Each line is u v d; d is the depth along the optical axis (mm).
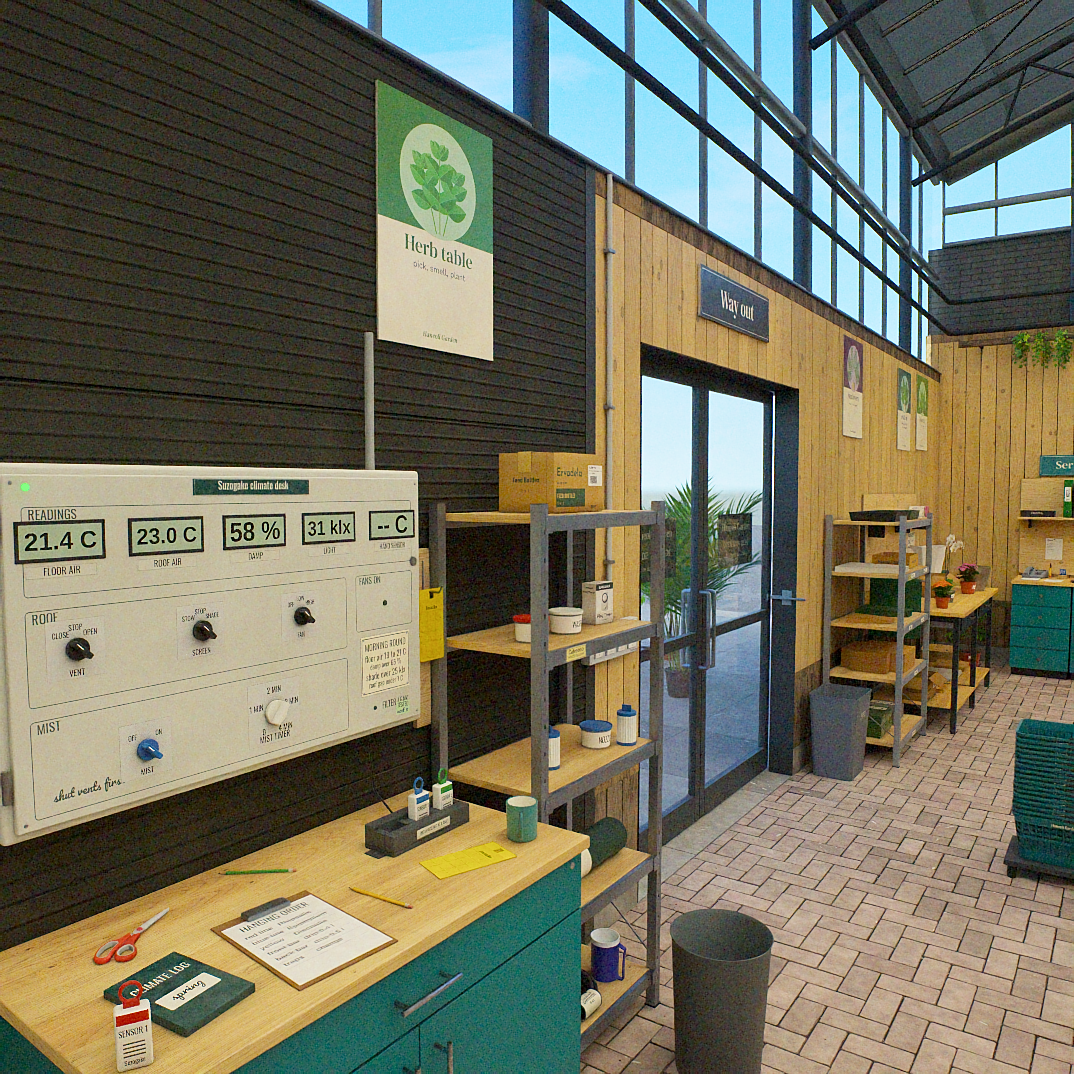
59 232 1599
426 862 1950
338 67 2142
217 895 1785
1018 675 7967
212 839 1920
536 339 2885
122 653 1601
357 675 2096
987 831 4325
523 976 1928
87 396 1658
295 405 2083
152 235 1755
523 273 2813
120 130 1687
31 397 1571
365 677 2116
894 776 5198
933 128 7853
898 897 3631
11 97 1514
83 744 1544
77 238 1628
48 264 1585
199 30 1819
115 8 1664
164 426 1795
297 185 2054
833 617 5842
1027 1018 2749
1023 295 8156
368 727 2131
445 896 1789
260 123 1959
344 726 2066
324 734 2015
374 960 1538
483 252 2625
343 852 2009
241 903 1751
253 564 1838
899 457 7329
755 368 4518
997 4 6258
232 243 1913
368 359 2188
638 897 3673
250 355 1964
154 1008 1355
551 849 2028
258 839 2023
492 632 2600
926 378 8193
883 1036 2686
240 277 1934
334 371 2172
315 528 1972
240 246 1930
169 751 1686
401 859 1972
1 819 1446
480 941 1793
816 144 5316
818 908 3552
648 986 2832
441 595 2455
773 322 4721
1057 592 7719
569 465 2492
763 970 2428
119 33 1674
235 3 1888
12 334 1538
